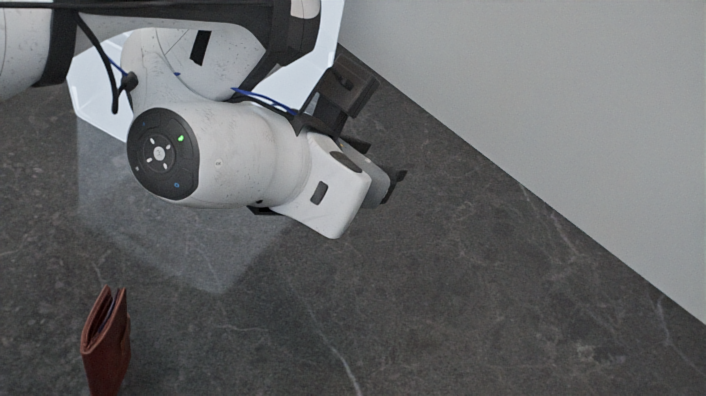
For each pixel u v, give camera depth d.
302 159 0.762
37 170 1.213
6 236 1.128
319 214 0.779
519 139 1.261
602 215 1.202
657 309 1.159
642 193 1.135
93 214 1.169
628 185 1.146
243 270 1.130
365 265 1.157
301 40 0.695
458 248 1.196
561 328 1.120
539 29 1.148
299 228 1.190
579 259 1.205
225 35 0.681
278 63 0.708
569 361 1.086
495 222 1.237
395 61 1.396
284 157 0.746
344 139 0.933
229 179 0.689
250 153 0.701
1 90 0.564
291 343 1.061
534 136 1.236
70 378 0.997
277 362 1.040
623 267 1.204
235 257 1.144
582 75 1.127
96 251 1.126
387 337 1.082
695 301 1.145
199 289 1.102
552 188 1.252
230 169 0.686
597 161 1.168
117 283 1.095
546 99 1.190
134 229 1.158
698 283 1.129
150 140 0.677
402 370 1.051
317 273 1.140
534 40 1.162
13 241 1.124
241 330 1.066
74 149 1.249
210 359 1.033
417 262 1.171
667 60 1.025
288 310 1.094
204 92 0.722
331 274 1.141
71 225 1.152
